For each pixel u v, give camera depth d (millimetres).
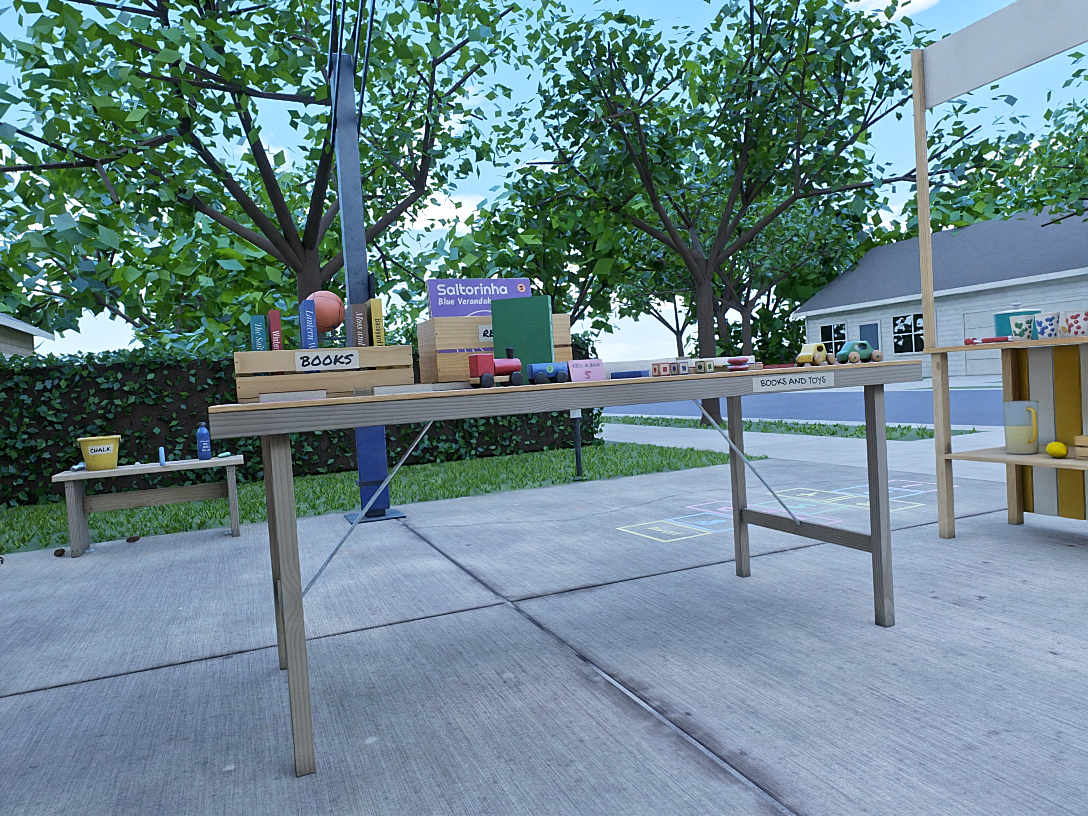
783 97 8672
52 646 2361
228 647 2241
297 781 1432
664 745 1479
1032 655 1798
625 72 8809
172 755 1572
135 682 2004
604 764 1421
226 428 1351
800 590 2437
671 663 1894
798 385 1864
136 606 2772
